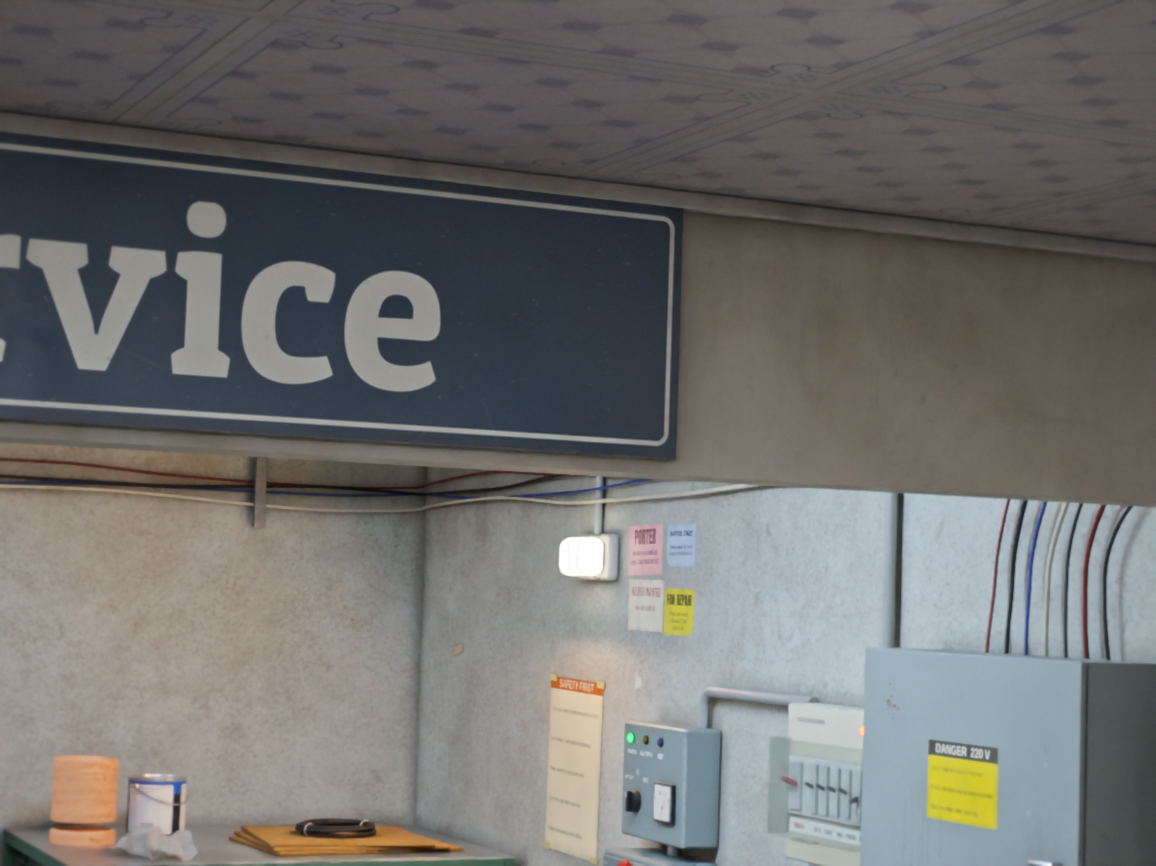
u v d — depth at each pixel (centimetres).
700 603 493.4
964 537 403.5
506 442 290.6
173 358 273.0
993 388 324.8
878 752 394.7
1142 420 335.6
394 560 645.6
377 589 643.0
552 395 293.6
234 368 276.1
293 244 280.0
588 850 537.0
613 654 531.6
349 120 264.6
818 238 313.9
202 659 620.9
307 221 280.9
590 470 297.6
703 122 259.2
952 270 322.9
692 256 305.5
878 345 317.1
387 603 644.0
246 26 221.4
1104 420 332.7
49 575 604.7
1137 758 348.1
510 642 588.0
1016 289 327.4
